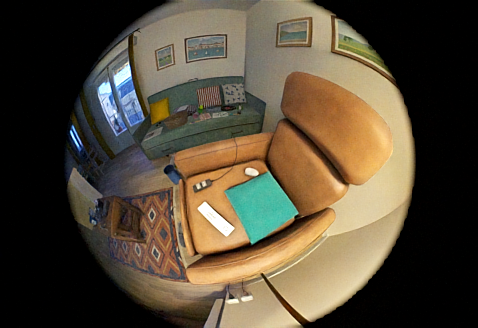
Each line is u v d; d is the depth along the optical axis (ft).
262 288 1.007
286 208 1.398
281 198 1.507
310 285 0.490
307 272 0.937
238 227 1.476
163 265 1.454
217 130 4.271
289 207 1.414
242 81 4.780
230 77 4.430
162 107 3.836
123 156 4.461
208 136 4.333
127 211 2.287
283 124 1.613
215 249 1.227
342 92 0.470
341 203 1.674
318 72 1.352
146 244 1.761
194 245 1.272
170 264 1.569
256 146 2.276
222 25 1.909
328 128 0.752
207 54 3.369
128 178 3.401
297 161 1.444
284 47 1.689
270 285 0.712
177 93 4.054
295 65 1.850
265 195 1.539
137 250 1.419
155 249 1.767
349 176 0.605
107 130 2.941
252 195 1.528
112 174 3.337
